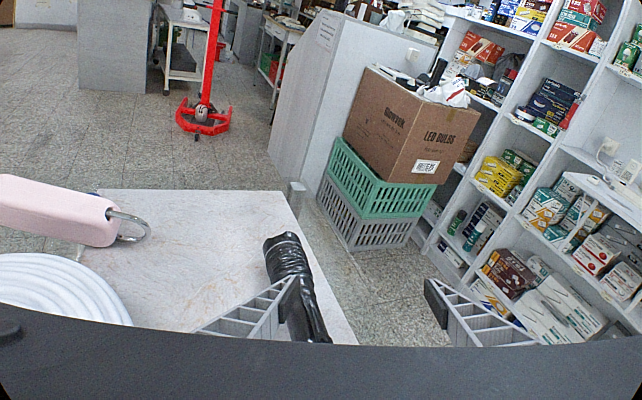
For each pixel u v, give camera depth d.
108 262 0.254
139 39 2.657
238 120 3.024
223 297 0.262
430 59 1.949
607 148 1.267
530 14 1.423
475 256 1.802
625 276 1.094
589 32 1.187
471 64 1.765
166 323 0.228
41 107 2.215
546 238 1.378
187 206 0.343
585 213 1.216
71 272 0.177
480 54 1.777
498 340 0.085
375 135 1.699
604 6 1.264
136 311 0.228
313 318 0.232
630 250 1.170
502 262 1.589
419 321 1.570
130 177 1.857
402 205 1.807
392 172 1.583
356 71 1.804
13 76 2.514
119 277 0.246
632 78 1.037
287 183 2.248
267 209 0.380
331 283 1.620
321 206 2.150
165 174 1.984
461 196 1.833
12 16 3.635
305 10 3.598
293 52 2.170
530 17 1.425
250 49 4.829
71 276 0.176
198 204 0.352
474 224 1.904
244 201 0.380
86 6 2.338
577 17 1.230
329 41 1.719
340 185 1.933
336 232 1.973
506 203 1.585
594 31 1.238
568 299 1.376
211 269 0.283
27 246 1.244
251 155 2.516
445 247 1.939
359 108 1.833
